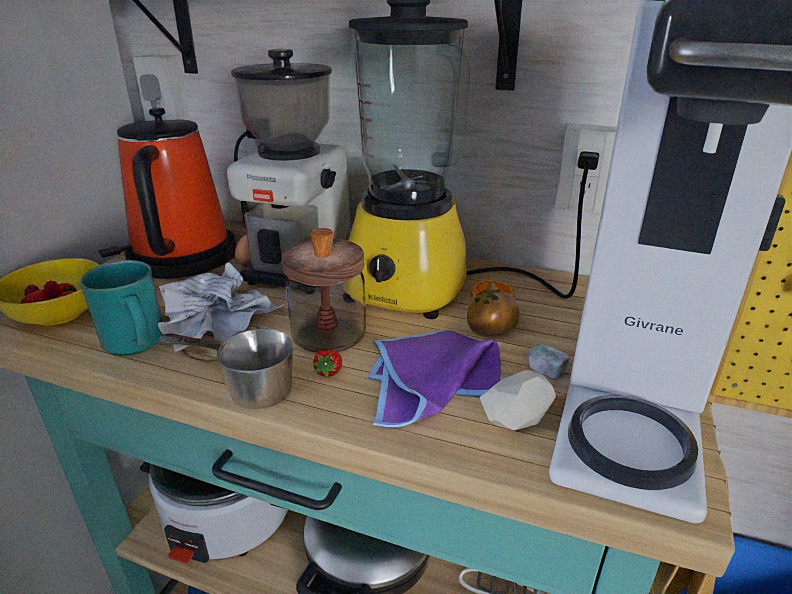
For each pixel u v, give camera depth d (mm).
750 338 842
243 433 611
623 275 521
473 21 797
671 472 473
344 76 902
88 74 922
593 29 749
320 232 666
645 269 510
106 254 867
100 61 939
